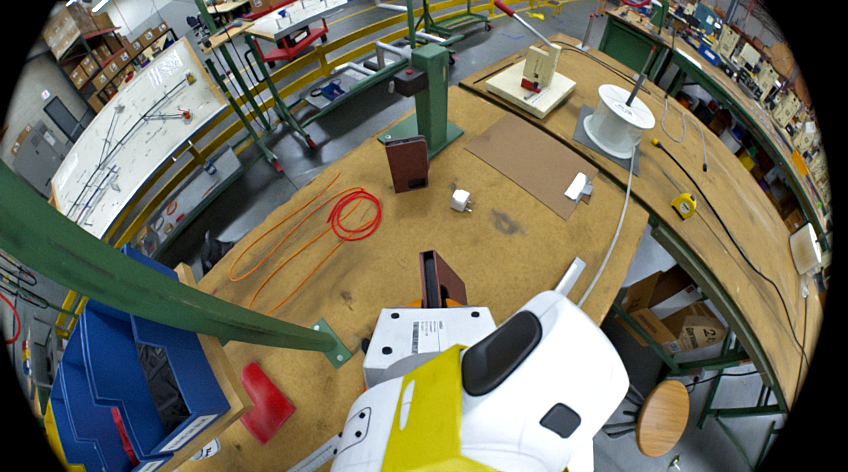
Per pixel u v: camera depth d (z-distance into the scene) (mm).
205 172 1753
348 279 519
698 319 758
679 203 495
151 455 94
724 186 538
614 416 912
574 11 3657
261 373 421
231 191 1832
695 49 1357
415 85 451
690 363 764
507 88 717
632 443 799
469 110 729
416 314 179
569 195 560
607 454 810
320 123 2083
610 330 1144
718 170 574
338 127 2028
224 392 155
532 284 483
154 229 1545
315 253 552
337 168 660
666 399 536
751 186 521
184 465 306
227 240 1617
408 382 88
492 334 83
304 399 411
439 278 234
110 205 894
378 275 519
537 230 535
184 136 1087
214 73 1219
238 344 464
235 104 1489
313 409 401
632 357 1046
